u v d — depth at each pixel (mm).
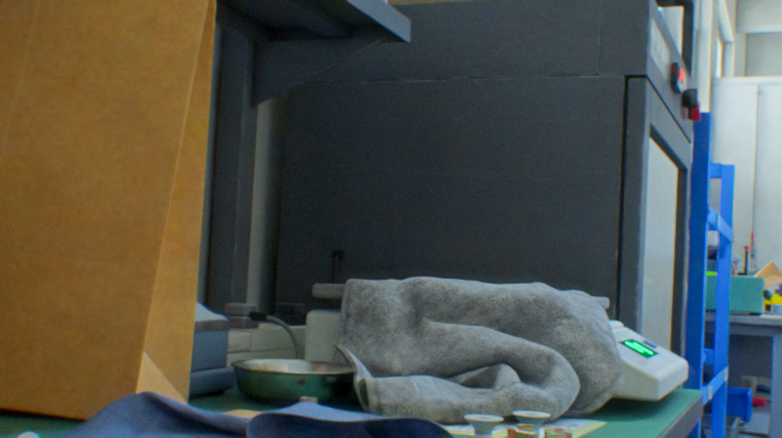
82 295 709
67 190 727
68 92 746
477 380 859
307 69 1326
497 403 778
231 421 632
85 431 614
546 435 586
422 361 888
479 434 602
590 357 877
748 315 4418
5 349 707
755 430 5596
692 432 2911
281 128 1533
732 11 11344
